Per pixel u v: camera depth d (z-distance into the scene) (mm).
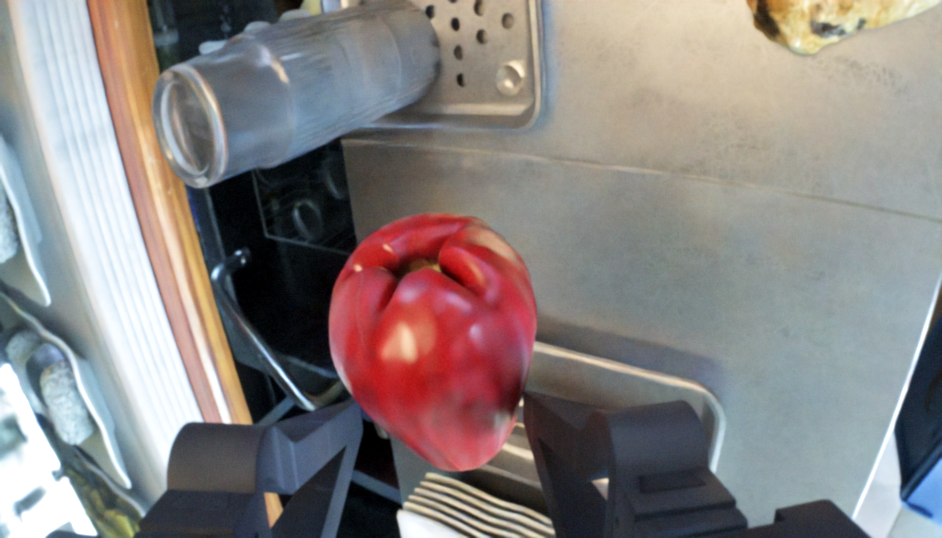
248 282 949
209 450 101
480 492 502
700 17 276
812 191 281
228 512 91
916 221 254
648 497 92
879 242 270
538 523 495
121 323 299
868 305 286
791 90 266
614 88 317
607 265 367
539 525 465
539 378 435
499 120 346
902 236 261
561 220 371
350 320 144
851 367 305
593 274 375
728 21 269
